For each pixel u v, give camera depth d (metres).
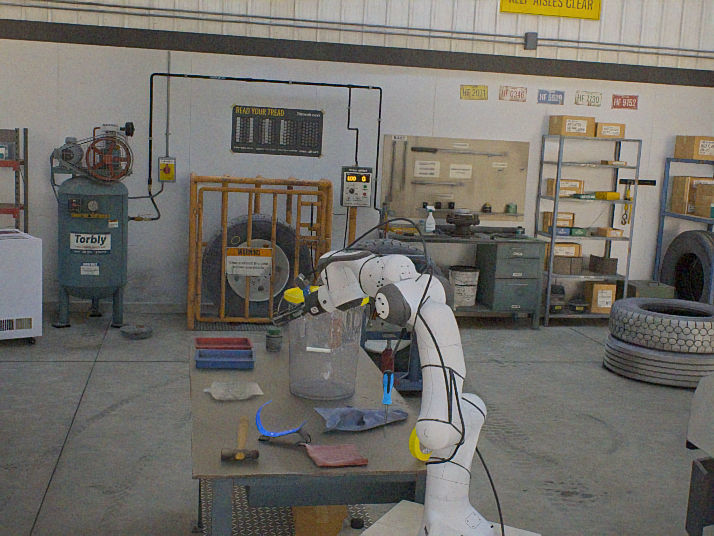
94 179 7.745
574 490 4.805
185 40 8.423
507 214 9.206
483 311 8.791
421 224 8.994
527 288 8.801
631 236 9.109
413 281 2.290
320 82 8.750
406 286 2.269
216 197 8.736
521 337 8.532
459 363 2.209
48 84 8.274
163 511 4.275
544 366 7.461
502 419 5.972
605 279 9.640
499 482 4.862
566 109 9.281
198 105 8.563
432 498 2.243
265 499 2.778
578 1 9.094
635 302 7.602
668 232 9.732
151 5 8.316
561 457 5.303
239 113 8.647
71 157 7.709
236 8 8.486
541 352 7.959
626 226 9.625
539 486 4.835
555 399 6.508
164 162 8.480
